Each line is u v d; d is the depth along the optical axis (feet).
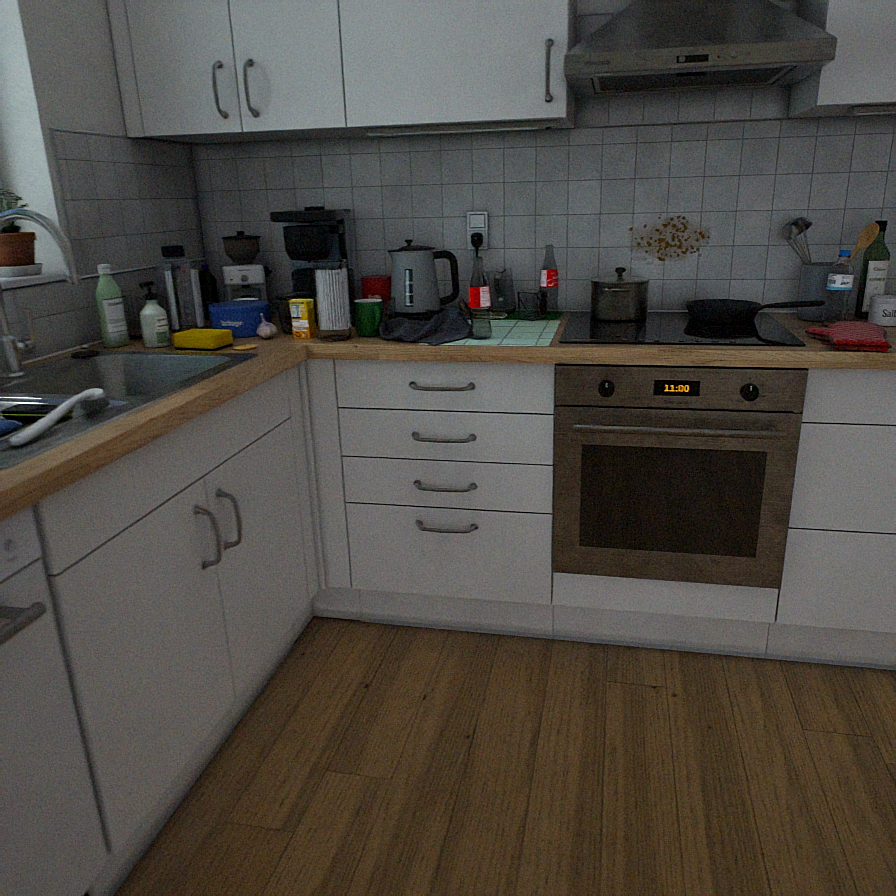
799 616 6.584
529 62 6.309
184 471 4.997
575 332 6.681
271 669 6.936
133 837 4.967
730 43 5.603
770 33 5.613
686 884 4.742
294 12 6.557
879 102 5.913
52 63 6.263
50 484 3.633
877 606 6.415
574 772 5.683
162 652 4.834
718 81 6.636
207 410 5.013
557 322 7.293
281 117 6.864
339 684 6.787
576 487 6.546
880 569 6.308
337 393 6.798
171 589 4.905
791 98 6.895
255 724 6.299
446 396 6.598
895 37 5.747
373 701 6.548
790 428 6.021
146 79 7.002
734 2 5.984
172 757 4.998
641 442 6.303
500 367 6.417
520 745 5.976
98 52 6.802
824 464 6.127
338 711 6.429
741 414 6.064
